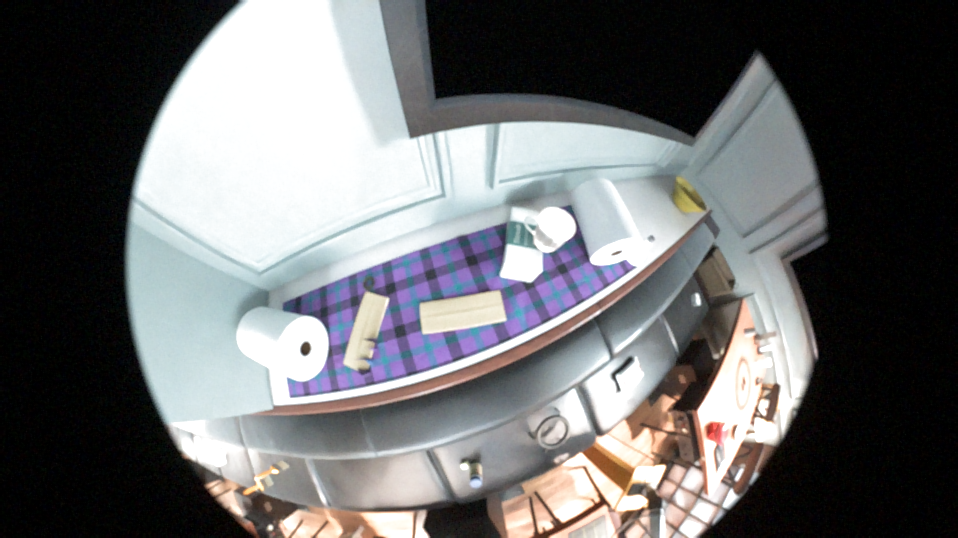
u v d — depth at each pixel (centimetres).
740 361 38.1
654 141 53.9
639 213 67.8
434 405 40.1
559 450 55.6
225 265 26.1
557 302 48.9
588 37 14.3
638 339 78.7
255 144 14.7
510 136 38.9
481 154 42.3
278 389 31.7
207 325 17.0
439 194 48.0
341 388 36.0
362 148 28.7
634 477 28.0
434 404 40.3
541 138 42.7
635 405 61.9
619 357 75.1
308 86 13.8
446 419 38.5
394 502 39.3
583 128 42.1
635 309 52.0
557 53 17.6
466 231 59.3
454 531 33.4
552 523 48.2
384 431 35.3
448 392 42.2
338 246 49.1
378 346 42.2
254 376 27.2
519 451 56.8
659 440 72.1
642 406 91.7
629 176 77.9
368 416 36.8
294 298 46.5
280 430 27.4
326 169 28.1
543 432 60.6
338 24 8.3
